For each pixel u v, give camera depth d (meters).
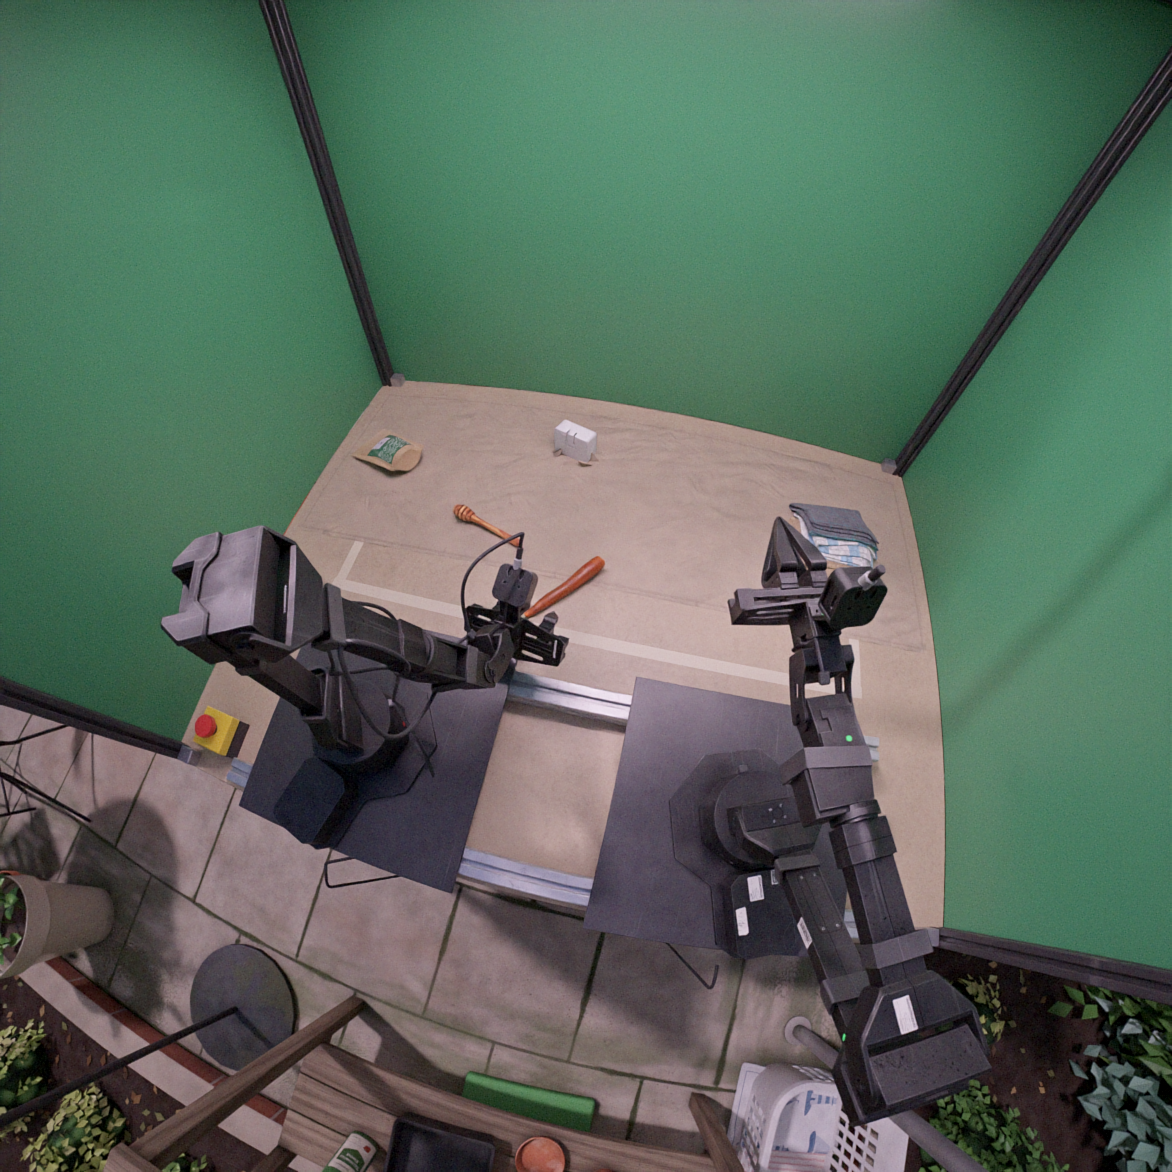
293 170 0.614
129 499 0.529
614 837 0.607
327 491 0.971
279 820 0.553
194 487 0.649
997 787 0.536
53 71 0.262
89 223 0.357
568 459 1.004
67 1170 0.617
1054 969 0.333
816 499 0.962
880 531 0.923
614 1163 0.718
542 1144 0.739
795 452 1.033
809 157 0.534
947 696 0.715
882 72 0.406
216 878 1.208
